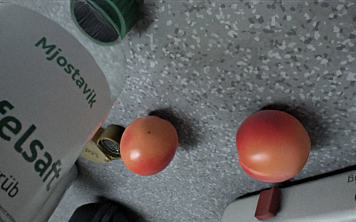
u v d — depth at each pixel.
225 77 0.202
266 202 0.237
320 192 0.213
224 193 0.297
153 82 0.229
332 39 0.161
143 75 0.228
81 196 0.430
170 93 0.231
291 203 0.226
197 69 0.206
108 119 0.282
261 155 0.178
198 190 0.310
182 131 0.256
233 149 0.248
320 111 0.194
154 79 0.227
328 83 0.179
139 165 0.228
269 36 0.172
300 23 0.162
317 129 0.205
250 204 0.260
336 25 0.156
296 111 0.201
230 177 0.276
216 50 0.191
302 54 0.173
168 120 0.253
